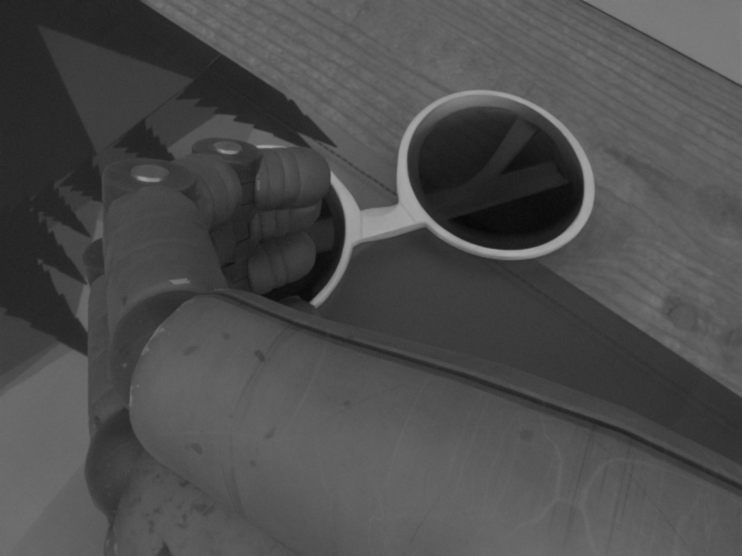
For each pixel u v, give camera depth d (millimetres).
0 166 226
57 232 215
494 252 185
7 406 193
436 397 52
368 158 221
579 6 247
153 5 255
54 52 244
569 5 247
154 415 58
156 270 71
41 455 187
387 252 208
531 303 199
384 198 215
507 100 211
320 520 52
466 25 245
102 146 227
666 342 196
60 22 250
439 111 206
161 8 255
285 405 54
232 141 116
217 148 110
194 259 75
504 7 248
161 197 87
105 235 85
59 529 179
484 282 203
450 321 198
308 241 157
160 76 238
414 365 56
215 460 56
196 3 255
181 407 57
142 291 69
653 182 217
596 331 195
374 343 59
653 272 205
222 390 56
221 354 58
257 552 59
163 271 71
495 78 235
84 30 248
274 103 231
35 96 237
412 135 201
